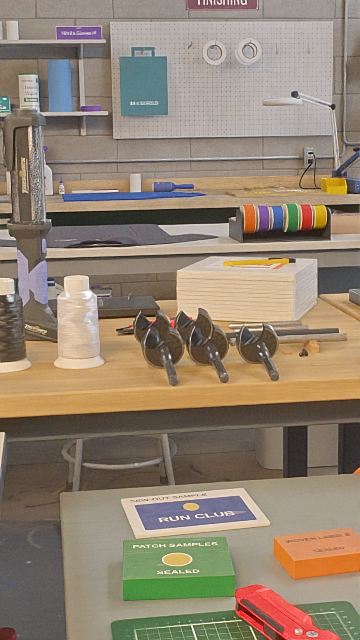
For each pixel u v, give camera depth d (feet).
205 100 17.457
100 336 4.999
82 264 9.669
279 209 9.892
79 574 3.172
